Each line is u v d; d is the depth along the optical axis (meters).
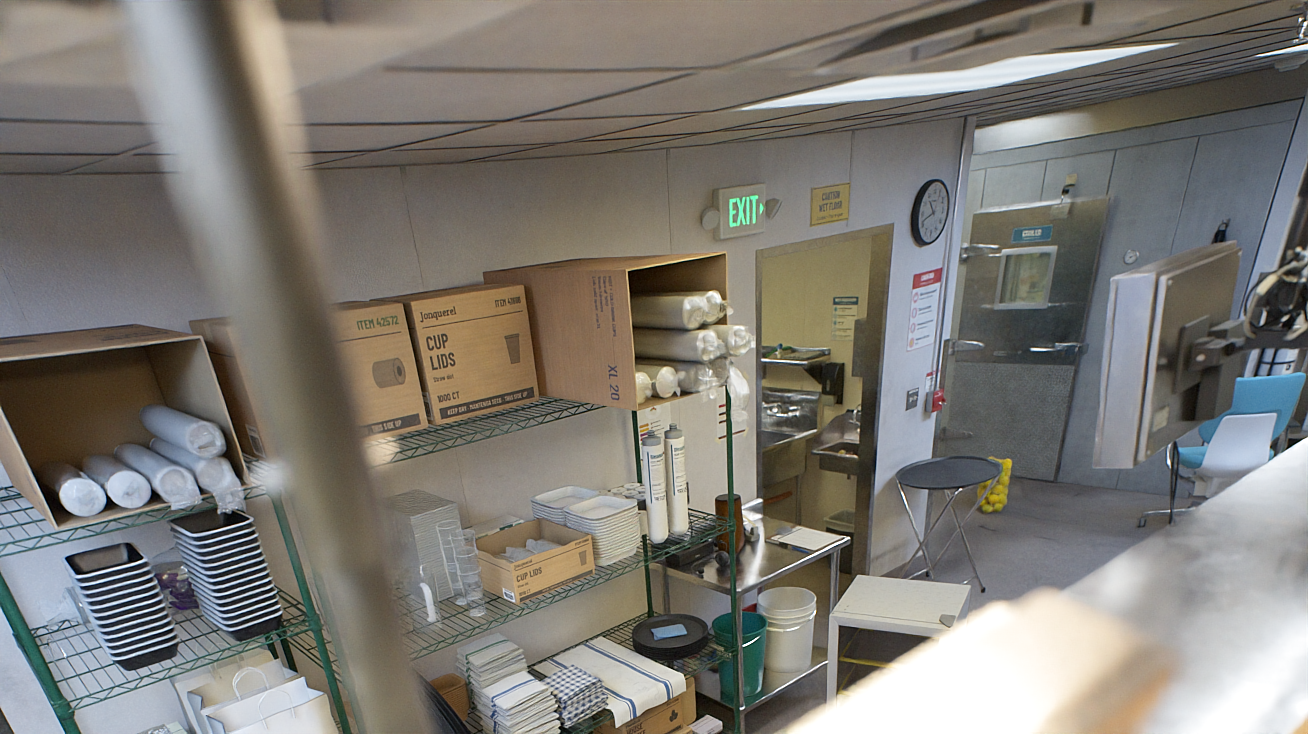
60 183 2.376
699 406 4.096
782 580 6.046
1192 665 1.057
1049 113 6.442
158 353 2.425
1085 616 0.440
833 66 1.348
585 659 3.825
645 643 3.779
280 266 0.303
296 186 0.303
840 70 1.446
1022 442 7.320
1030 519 6.583
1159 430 1.689
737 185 3.834
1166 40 2.219
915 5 1.126
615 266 2.615
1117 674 0.404
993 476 5.005
